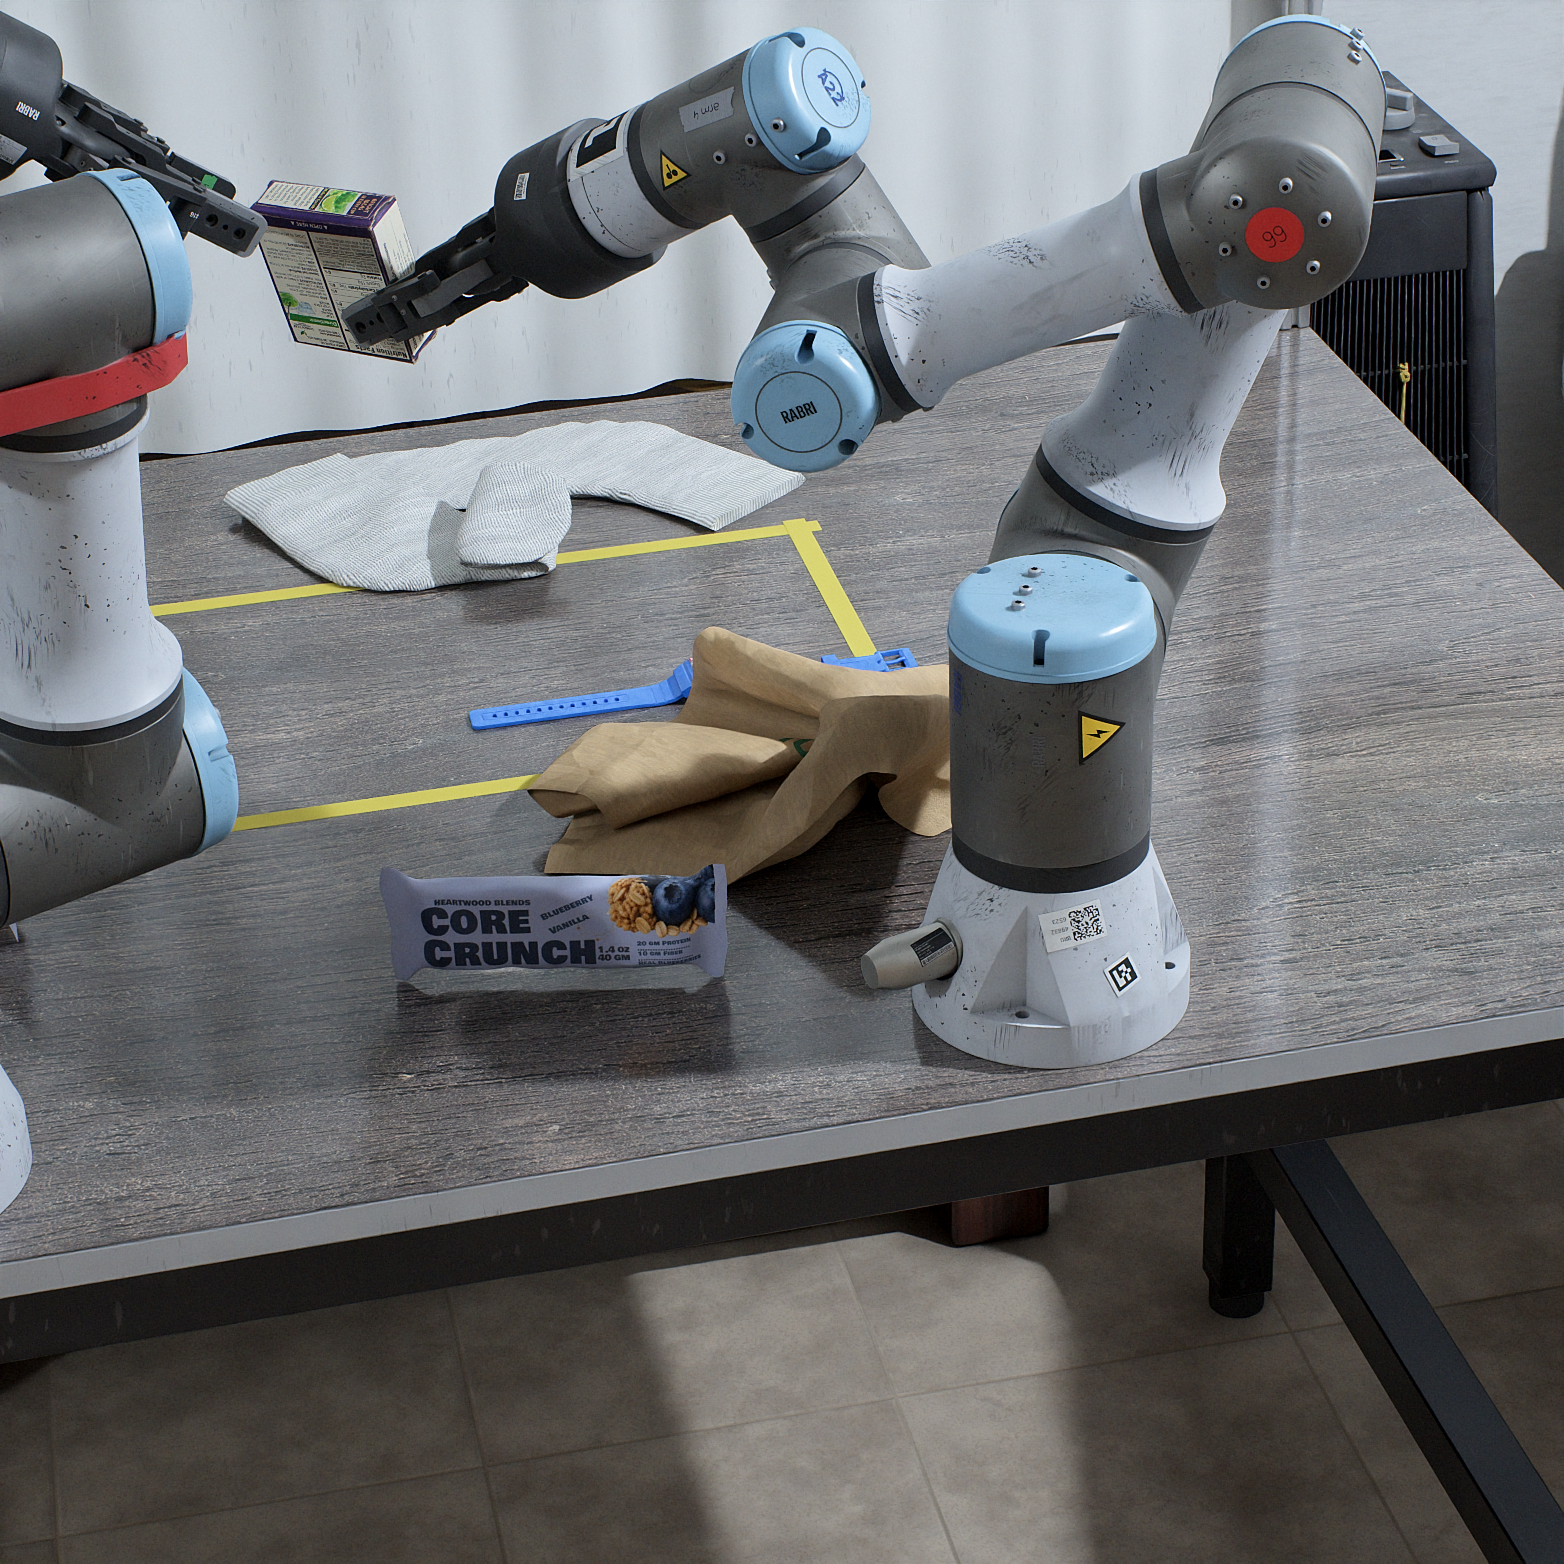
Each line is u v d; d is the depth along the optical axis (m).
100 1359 2.686
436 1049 1.628
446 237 2.192
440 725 1.896
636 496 2.123
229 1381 2.658
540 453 2.170
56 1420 2.626
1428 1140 2.869
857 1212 1.605
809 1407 2.609
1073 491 1.615
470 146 2.170
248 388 2.210
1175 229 1.456
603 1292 2.735
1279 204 1.433
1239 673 1.915
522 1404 2.623
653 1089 1.594
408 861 1.775
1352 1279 2.361
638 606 2.010
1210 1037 1.615
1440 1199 2.800
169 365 1.413
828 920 1.713
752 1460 2.560
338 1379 2.656
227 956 1.704
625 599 2.018
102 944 1.717
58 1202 1.536
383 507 2.092
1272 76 1.497
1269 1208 2.635
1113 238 1.472
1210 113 1.526
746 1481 2.540
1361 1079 1.635
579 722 1.894
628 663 1.950
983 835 1.574
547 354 2.251
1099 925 1.580
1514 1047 1.646
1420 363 2.803
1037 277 1.485
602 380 2.262
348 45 2.120
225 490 2.165
